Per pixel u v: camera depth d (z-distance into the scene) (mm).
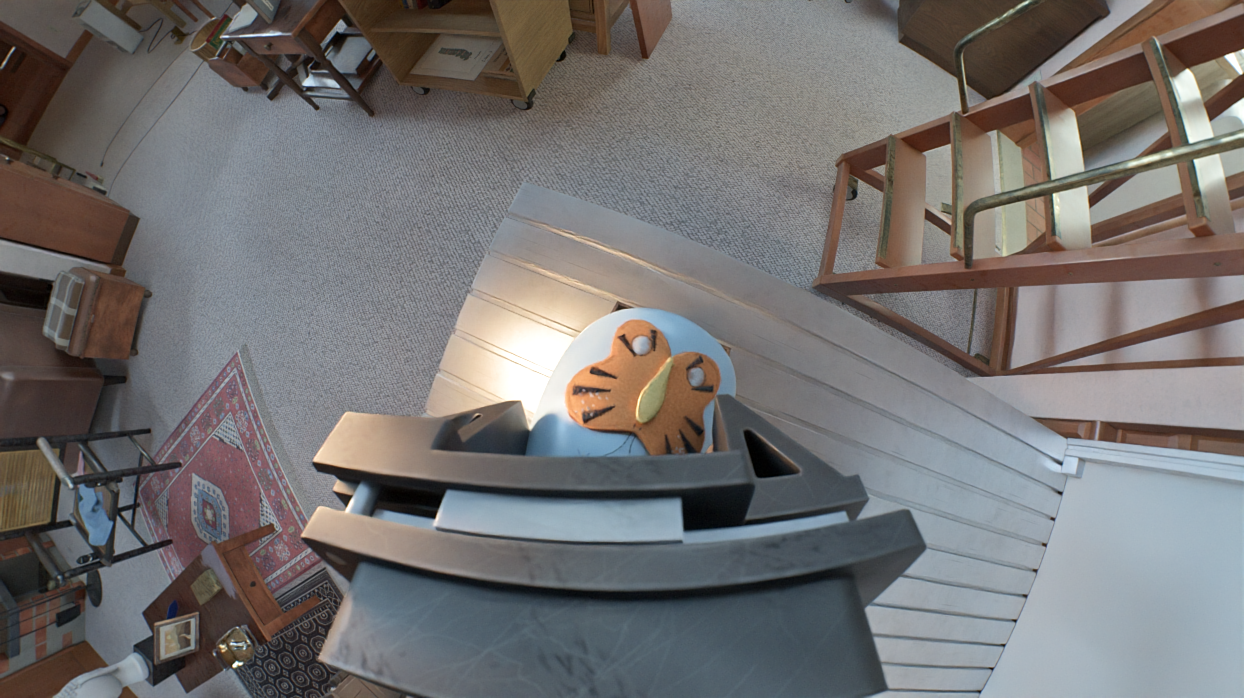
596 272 526
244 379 1213
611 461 63
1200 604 199
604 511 57
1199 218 228
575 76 1366
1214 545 209
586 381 118
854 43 1427
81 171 1383
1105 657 278
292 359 1232
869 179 1165
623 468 62
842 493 78
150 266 1280
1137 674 228
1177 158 188
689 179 1313
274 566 1119
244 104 1394
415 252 1279
